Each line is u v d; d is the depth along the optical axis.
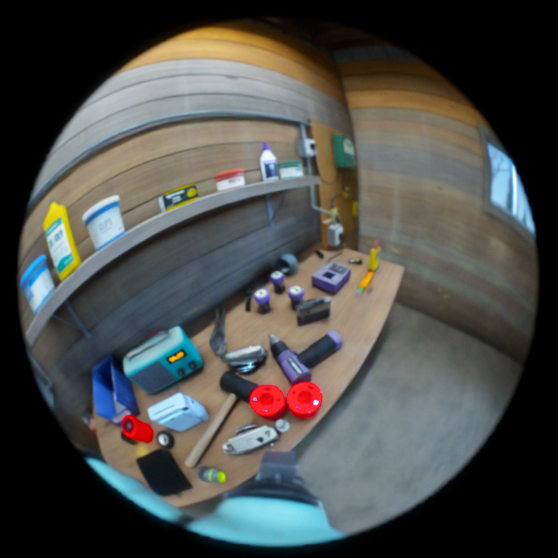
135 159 0.304
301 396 0.315
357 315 0.585
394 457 0.460
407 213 1.187
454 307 1.078
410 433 0.565
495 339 0.551
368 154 1.149
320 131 0.801
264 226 0.813
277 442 0.279
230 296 0.798
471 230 0.692
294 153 0.764
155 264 0.502
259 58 0.299
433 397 0.703
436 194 0.859
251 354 0.436
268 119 0.574
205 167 0.504
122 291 0.423
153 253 0.485
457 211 0.752
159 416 0.235
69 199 0.156
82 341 0.286
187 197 0.402
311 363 0.432
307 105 0.664
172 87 0.215
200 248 0.618
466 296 0.921
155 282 0.521
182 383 0.431
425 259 1.229
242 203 0.685
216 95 0.357
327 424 0.867
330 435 0.788
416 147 0.757
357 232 1.688
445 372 0.812
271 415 0.292
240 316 0.675
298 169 0.623
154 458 0.162
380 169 1.157
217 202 0.415
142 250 0.450
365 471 0.458
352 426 0.803
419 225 1.143
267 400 0.319
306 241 1.082
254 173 0.661
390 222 1.373
